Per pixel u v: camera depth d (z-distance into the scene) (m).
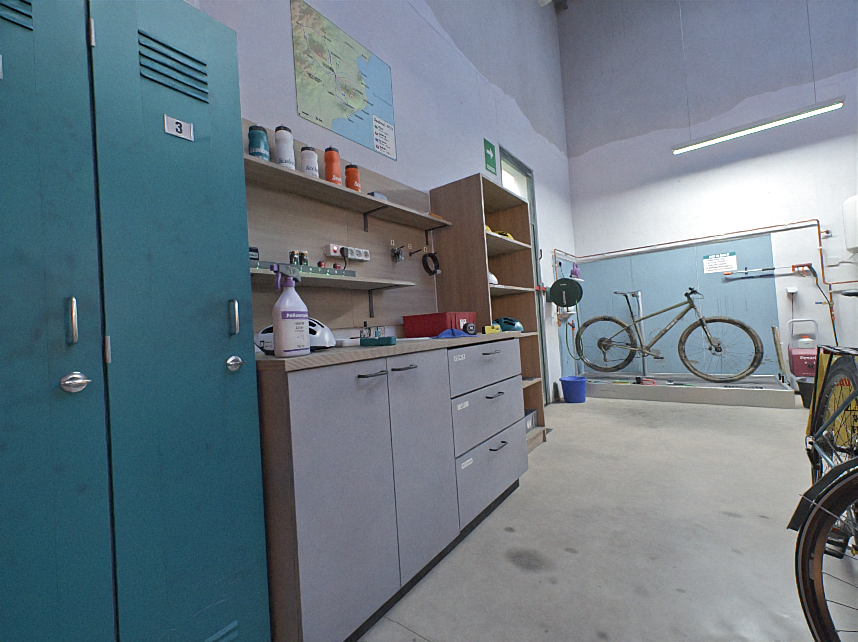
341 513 1.059
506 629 1.152
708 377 4.068
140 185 0.807
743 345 4.249
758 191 4.148
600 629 1.129
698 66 4.448
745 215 4.218
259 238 1.522
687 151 4.529
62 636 0.669
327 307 1.770
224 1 1.492
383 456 1.207
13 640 0.624
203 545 0.856
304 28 1.795
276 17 1.677
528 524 1.732
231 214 0.960
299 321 1.049
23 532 0.640
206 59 0.937
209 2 1.444
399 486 1.257
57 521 0.673
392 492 1.228
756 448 2.464
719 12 4.321
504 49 3.774
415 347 1.361
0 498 0.622
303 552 0.956
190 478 0.845
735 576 1.313
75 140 0.728
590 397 4.330
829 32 3.801
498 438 1.848
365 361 1.172
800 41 3.927
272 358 1.035
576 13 5.272
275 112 1.639
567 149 5.385
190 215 0.882
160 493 0.798
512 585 1.341
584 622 1.159
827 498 0.921
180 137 0.877
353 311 1.899
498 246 2.748
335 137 1.905
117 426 0.748
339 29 1.977
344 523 1.065
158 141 0.840
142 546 0.767
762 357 3.806
